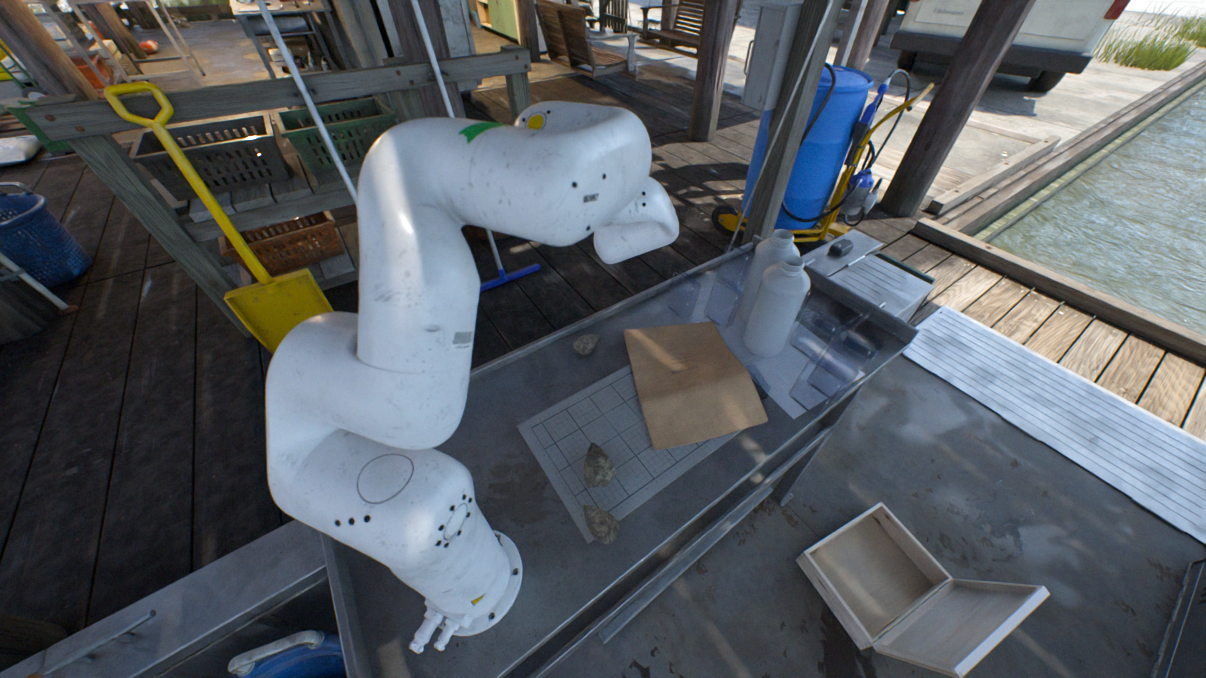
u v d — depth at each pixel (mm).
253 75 5181
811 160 2229
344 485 335
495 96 4747
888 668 1135
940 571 1241
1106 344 2050
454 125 318
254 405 1704
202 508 1406
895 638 1111
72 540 1327
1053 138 3849
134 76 4317
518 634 520
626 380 807
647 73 5600
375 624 524
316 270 2035
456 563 402
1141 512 1455
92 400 1707
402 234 280
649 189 555
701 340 885
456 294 303
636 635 1177
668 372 812
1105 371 1923
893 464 1568
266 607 858
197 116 1427
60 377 1788
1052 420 1715
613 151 334
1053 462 1586
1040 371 1906
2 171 3172
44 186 3013
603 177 323
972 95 2371
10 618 1056
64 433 1597
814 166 2251
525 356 852
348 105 2005
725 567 1306
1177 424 1721
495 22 6970
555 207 291
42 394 1724
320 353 316
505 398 776
